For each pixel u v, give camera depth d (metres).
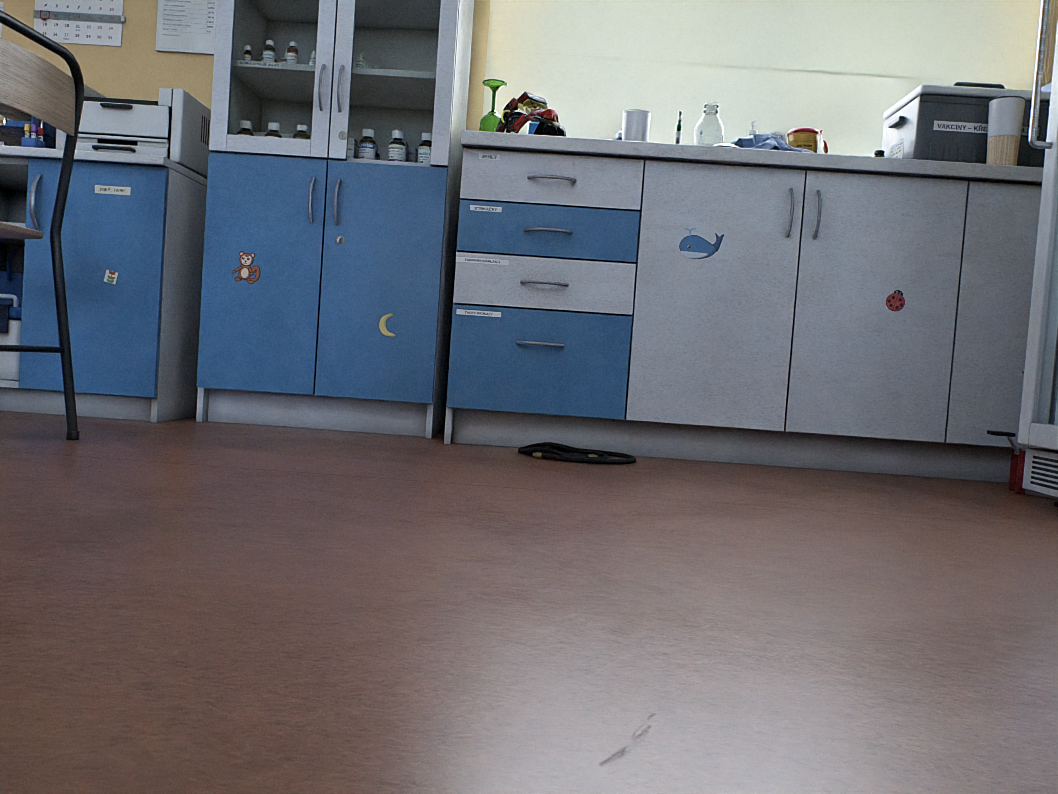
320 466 1.904
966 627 0.969
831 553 1.335
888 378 2.523
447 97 2.645
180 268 2.691
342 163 2.661
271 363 2.692
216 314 2.689
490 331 2.543
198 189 2.784
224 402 2.764
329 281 2.677
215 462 1.853
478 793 0.524
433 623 0.849
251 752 0.556
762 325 2.525
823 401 2.530
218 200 2.674
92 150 2.673
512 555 1.169
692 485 2.022
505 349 2.544
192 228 2.759
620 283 2.529
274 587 0.936
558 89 3.061
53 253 2.029
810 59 3.039
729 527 1.500
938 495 2.160
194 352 2.843
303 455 2.074
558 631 0.852
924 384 2.522
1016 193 2.493
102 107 2.666
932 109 2.594
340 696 0.656
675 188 2.514
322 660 0.728
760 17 3.036
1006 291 2.505
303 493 1.542
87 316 2.571
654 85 3.053
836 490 2.117
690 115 3.055
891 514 1.784
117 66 3.109
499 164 2.522
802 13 3.033
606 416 2.546
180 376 2.747
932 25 3.025
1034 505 2.095
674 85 3.051
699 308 2.527
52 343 2.577
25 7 3.108
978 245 2.502
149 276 2.562
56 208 2.023
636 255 2.524
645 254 2.524
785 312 2.522
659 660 0.787
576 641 0.825
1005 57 3.024
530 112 2.547
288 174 2.666
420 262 2.668
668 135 3.059
